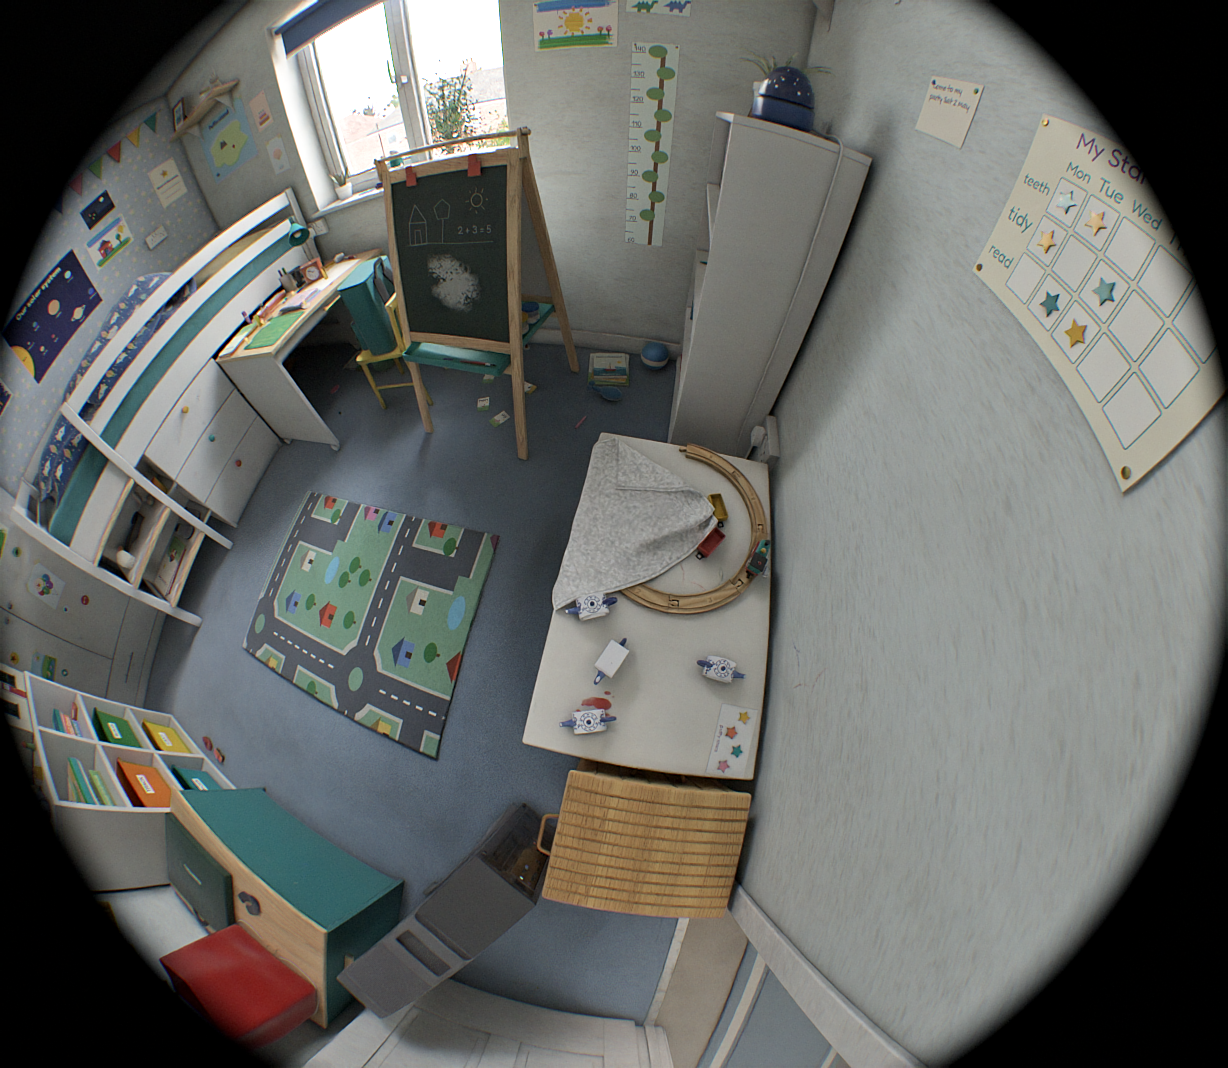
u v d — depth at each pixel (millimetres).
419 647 1110
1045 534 157
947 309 277
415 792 884
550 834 795
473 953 367
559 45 580
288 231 1086
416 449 1513
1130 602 65
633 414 1603
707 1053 352
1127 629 63
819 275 590
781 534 804
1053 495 150
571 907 730
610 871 468
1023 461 186
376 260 1064
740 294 690
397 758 931
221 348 1459
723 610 737
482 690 1062
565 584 754
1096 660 85
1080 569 116
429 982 301
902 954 109
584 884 453
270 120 579
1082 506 119
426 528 1317
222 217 966
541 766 957
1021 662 158
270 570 1204
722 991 530
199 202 771
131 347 508
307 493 1393
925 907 128
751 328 757
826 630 519
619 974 595
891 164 311
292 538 1281
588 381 1688
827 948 197
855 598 456
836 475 575
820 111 502
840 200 438
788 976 204
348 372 1819
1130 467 70
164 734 659
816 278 599
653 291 1488
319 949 291
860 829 274
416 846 792
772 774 543
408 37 517
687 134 846
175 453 864
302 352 1998
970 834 135
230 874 317
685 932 677
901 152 275
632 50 585
